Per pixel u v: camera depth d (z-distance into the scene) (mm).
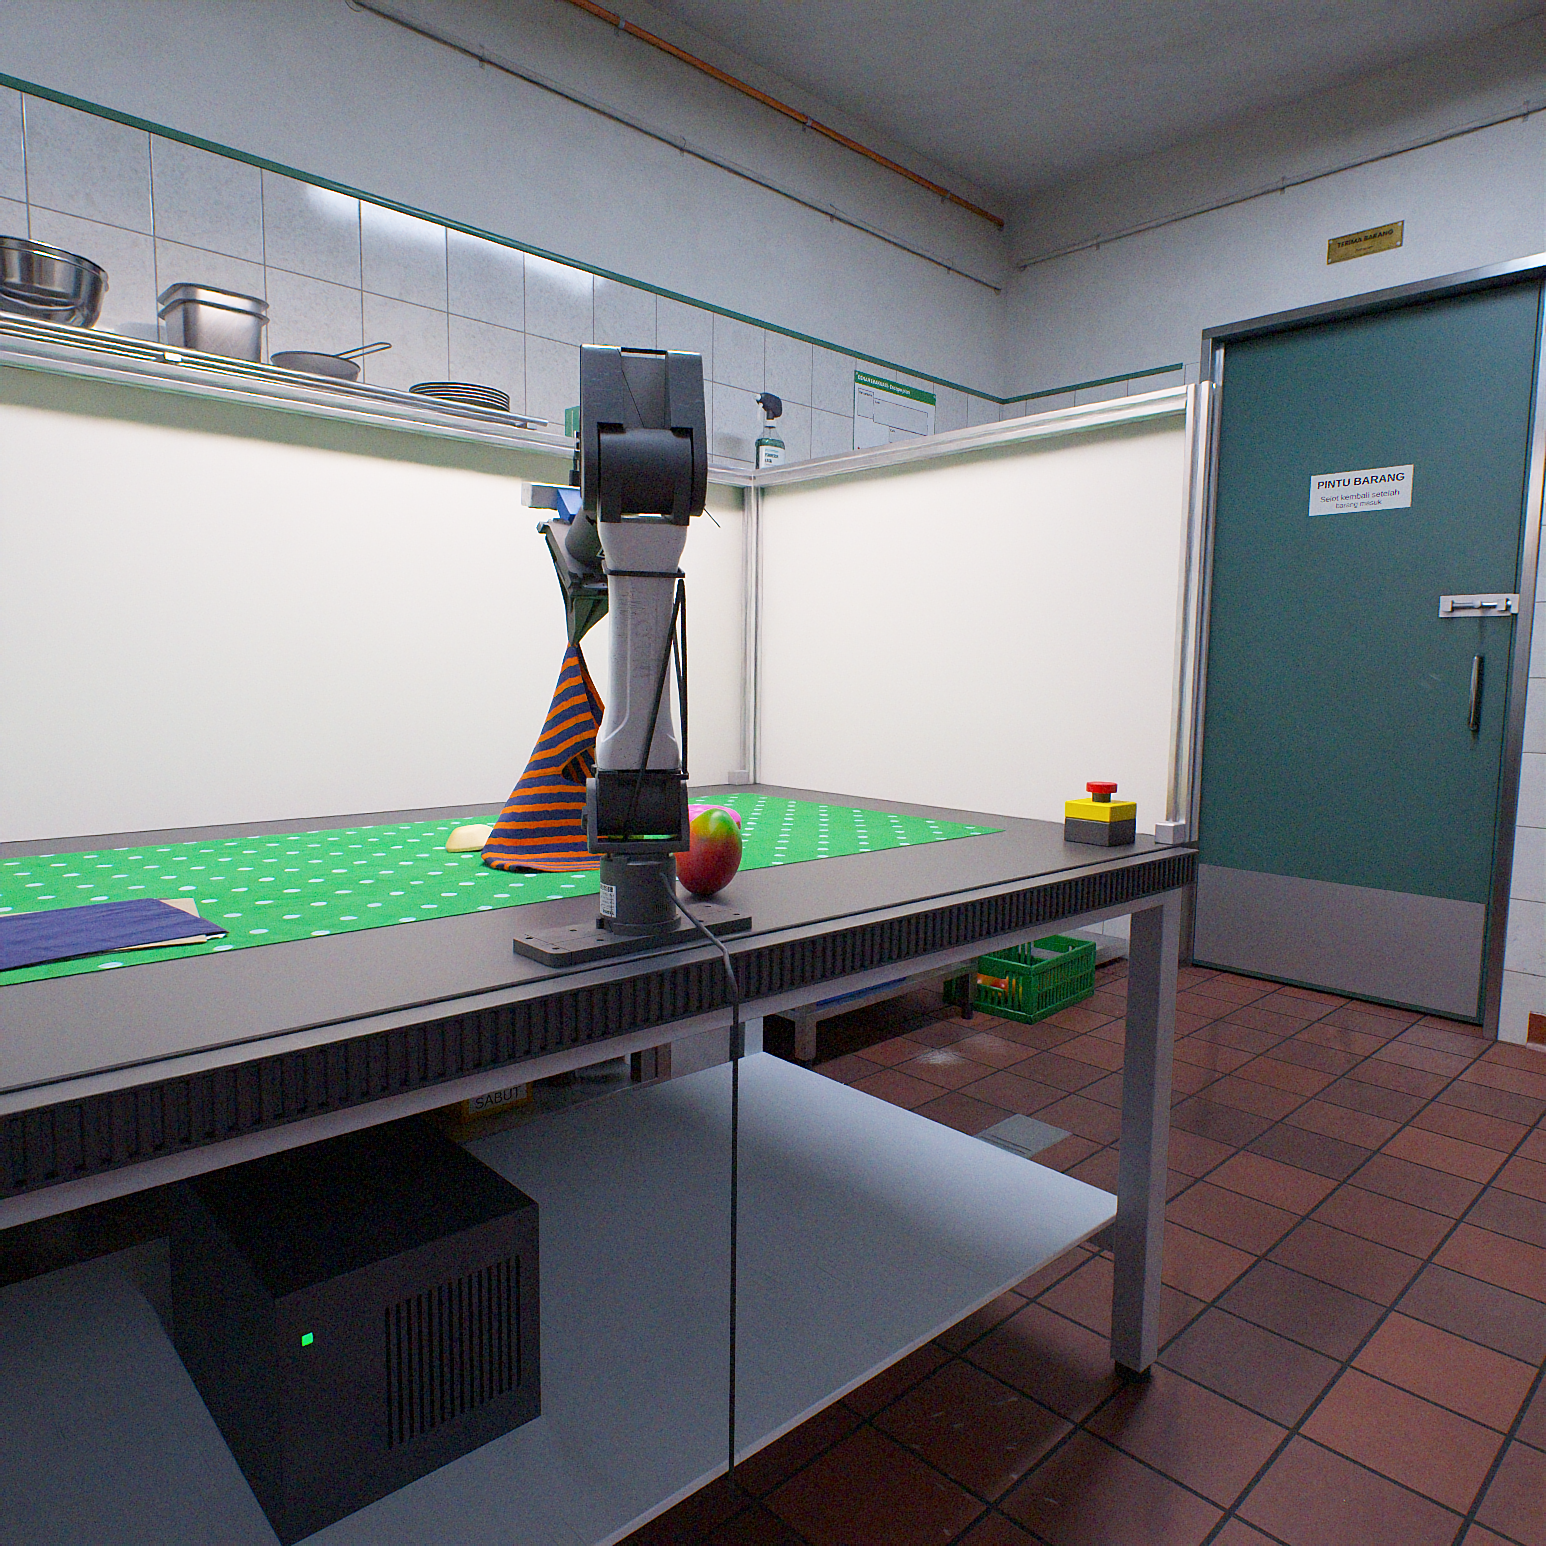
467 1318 1012
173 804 1424
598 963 806
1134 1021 1461
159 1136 584
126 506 1359
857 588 1872
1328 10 2734
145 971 769
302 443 1495
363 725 1587
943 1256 1384
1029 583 1611
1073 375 3746
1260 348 3362
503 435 1674
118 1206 1625
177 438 1391
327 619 1539
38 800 1322
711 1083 1952
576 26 2609
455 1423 1013
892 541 1807
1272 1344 1591
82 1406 1084
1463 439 2985
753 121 3020
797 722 2006
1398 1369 1537
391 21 2300
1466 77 2862
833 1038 2890
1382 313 3110
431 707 1656
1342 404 3202
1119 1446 1376
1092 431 1519
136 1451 1024
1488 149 2837
